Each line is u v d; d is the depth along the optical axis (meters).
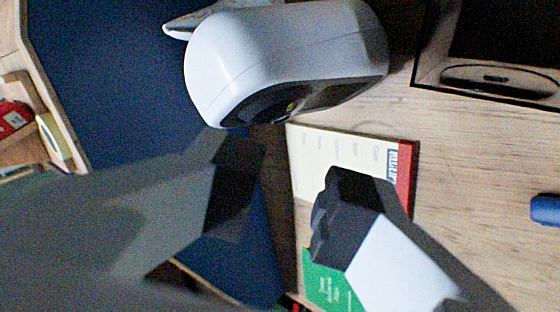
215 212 0.057
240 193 0.055
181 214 0.050
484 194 0.240
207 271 0.387
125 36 0.269
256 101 0.161
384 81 0.254
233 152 0.057
